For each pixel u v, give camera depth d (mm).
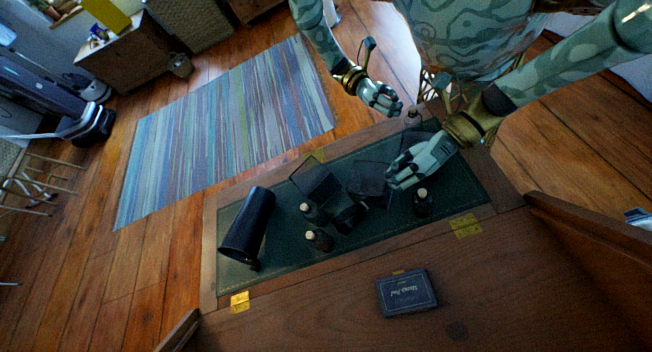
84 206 2283
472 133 342
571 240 367
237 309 530
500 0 359
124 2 2667
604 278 338
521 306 376
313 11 405
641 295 295
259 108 2040
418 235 472
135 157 2362
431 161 363
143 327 1489
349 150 616
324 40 465
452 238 449
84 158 2697
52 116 3235
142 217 1943
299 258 534
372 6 2139
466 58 467
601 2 298
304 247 541
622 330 335
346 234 498
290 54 2237
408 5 447
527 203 433
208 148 2039
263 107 2028
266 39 2517
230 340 506
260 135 1886
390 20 1972
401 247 473
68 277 1917
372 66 1809
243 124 2019
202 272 605
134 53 2666
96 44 2624
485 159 491
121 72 2796
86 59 2605
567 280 372
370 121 1591
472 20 393
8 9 2511
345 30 2121
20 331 1828
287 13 2607
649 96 1083
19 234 2424
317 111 1789
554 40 1395
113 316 1604
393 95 441
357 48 1959
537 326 361
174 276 1580
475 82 564
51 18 2718
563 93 1248
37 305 1891
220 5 2669
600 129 1122
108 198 2216
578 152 1110
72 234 2150
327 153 635
